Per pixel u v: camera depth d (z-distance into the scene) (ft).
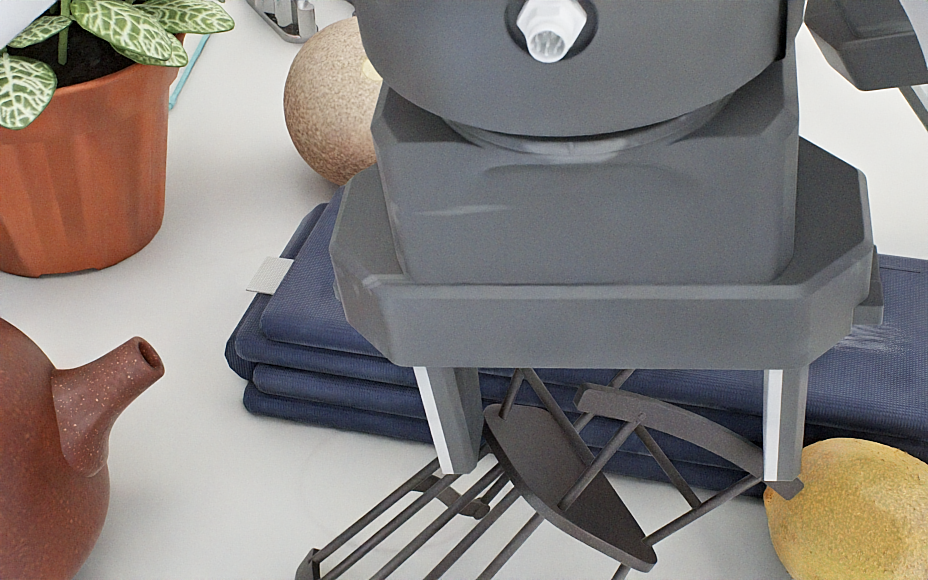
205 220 1.922
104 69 1.697
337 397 1.545
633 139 0.903
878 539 1.292
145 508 1.492
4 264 1.815
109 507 1.494
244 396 1.591
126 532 1.465
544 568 1.423
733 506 1.490
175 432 1.586
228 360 1.580
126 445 1.569
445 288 1.035
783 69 0.958
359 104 1.811
